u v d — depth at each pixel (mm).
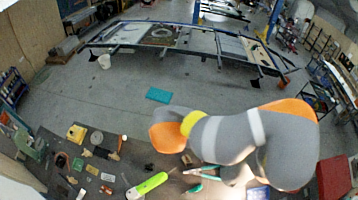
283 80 2344
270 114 263
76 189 604
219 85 2745
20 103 1765
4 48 1064
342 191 512
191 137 343
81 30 3816
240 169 662
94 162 775
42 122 1674
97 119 1966
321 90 1810
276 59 3954
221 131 302
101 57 2715
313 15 4955
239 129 286
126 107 2192
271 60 2861
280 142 219
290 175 174
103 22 4836
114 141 912
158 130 412
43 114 1785
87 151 751
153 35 2957
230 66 3236
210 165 858
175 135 410
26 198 204
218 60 2371
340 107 2247
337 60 3660
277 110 257
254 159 537
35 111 1771
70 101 2103
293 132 204
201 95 2523
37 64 2459
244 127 283
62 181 602
